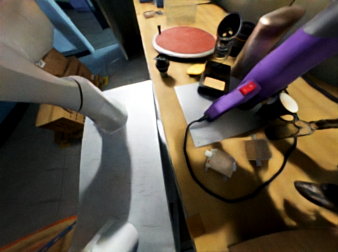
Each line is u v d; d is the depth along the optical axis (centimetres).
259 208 15.3
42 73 12.3
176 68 27.9
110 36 209.2
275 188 16.3
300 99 23.6
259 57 18.0
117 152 35.2
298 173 17.0
